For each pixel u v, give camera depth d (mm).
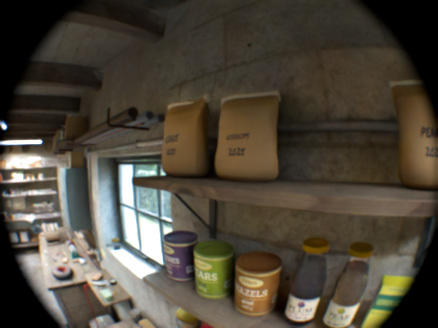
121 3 565
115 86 1116
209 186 338
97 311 1439
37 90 1270
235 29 544
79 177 1432
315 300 288
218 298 438
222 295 441
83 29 716
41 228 2058
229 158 391
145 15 682
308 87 427
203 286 442
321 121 397
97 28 761
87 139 1090
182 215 714
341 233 390
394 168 308
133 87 944
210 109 618
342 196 210
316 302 290
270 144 358
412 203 147
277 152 490
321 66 399
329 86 394
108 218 1369
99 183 1315
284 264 479
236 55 549
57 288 1080
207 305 409
